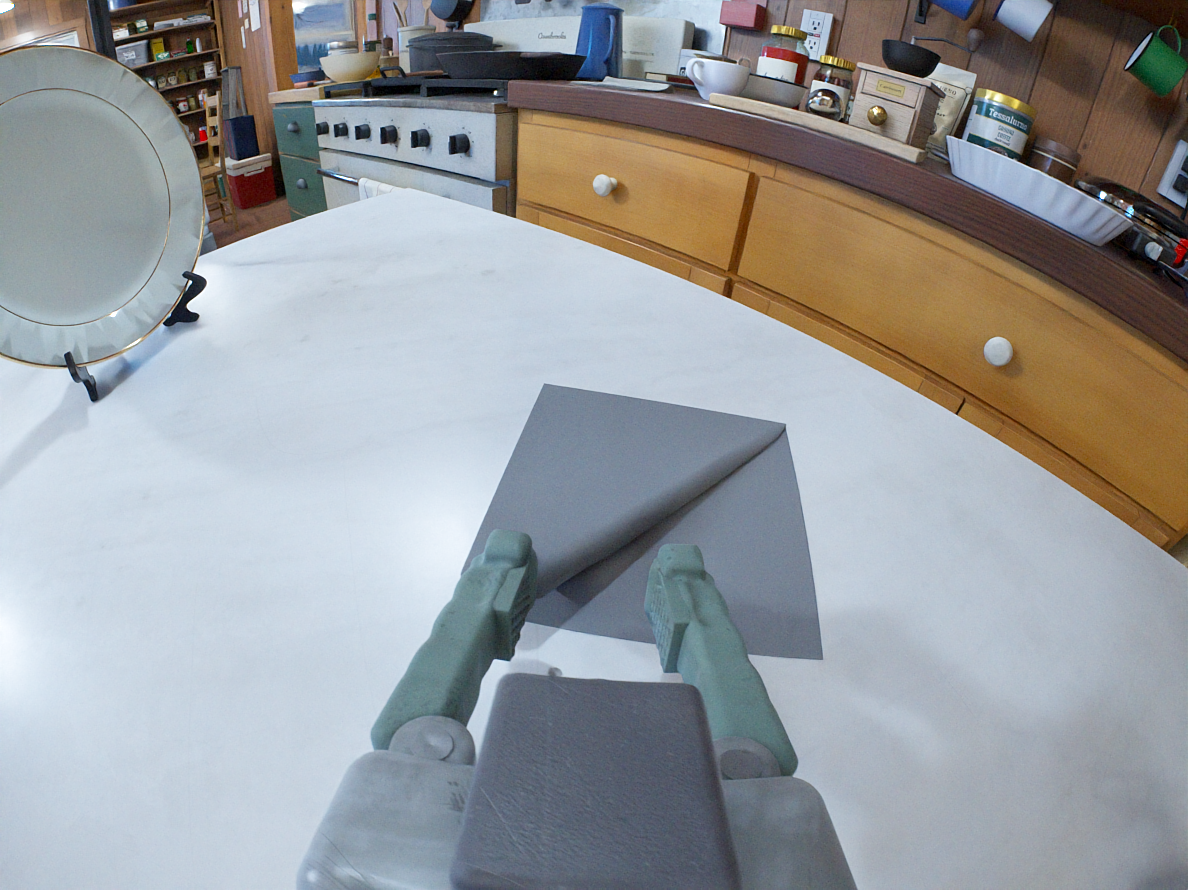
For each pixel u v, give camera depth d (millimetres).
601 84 619
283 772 137
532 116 733
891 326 513
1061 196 315
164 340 343
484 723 165
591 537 211
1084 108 513
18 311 205
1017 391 429
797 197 516
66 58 179
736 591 216
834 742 162
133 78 238
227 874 103
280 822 122
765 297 619
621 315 403
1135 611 198
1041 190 328
